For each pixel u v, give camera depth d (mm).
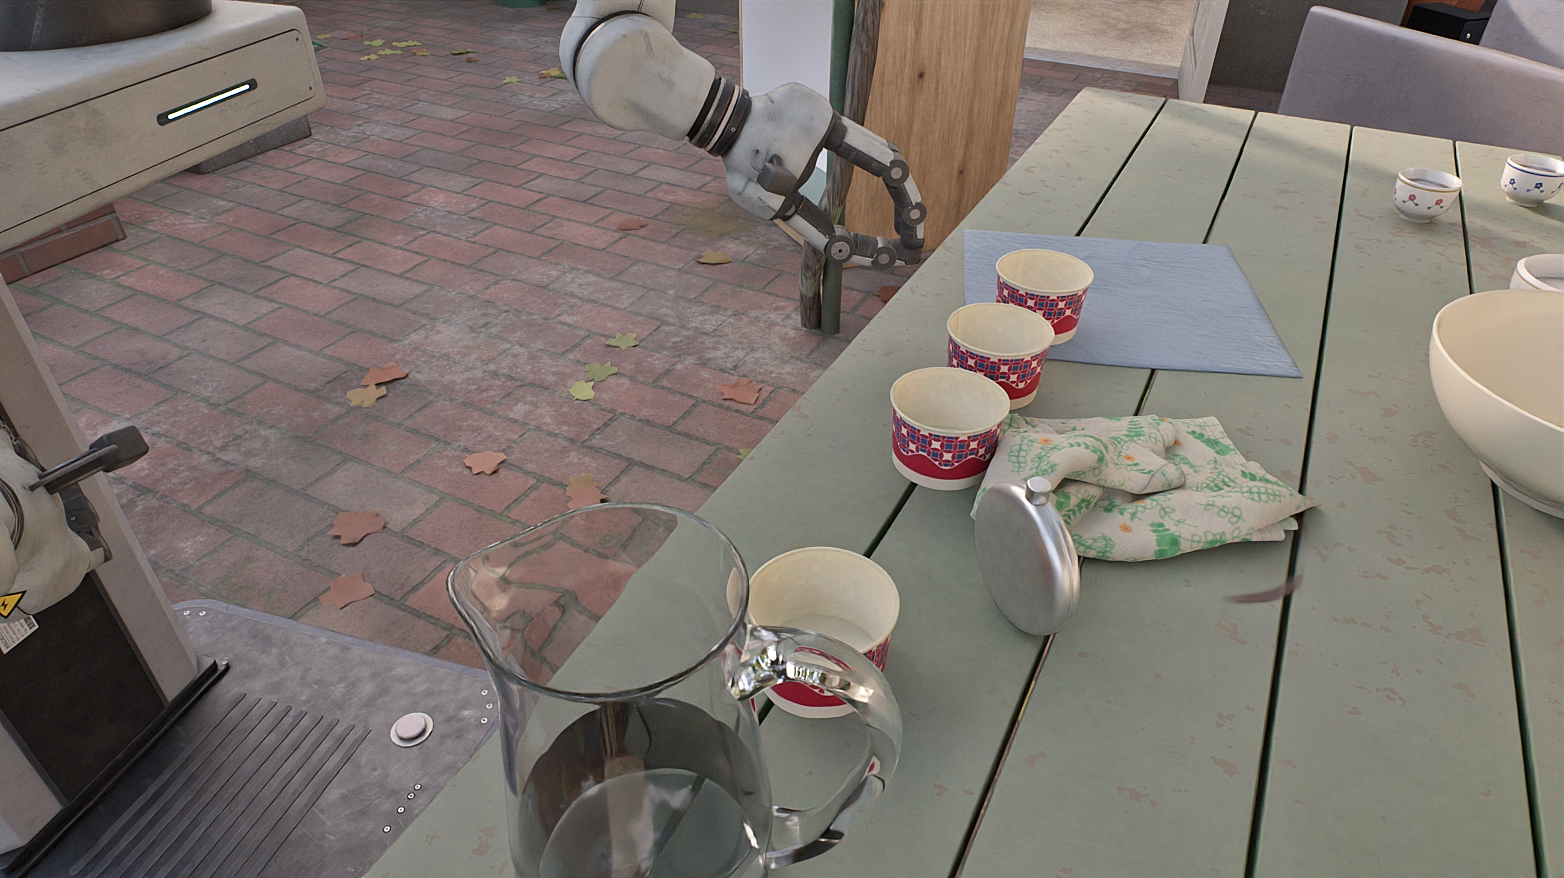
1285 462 775
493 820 514
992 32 2516
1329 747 558
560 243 2828
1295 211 1183
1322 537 704
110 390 2183
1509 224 1160
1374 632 630
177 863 1008
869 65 2002
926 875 492
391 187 3153
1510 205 1208
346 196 3089
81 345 2337
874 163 816
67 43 669
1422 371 889
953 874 509
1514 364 815
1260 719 573
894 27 2384
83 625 1020
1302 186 1249
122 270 2657
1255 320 958
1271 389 861
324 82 4059
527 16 5015
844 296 2585
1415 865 500
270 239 2827
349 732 1140
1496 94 1877
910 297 993
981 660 606
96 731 1059
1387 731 567
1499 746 560
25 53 659
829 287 2345
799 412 824
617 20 739
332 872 1002
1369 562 683
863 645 608
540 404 2158
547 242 2832
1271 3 3959
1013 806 524
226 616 1286
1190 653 613
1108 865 498
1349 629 632
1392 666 607
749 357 2329
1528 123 1836
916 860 499
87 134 625
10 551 391
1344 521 718
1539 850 513
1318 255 1084
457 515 1853
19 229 596
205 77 701
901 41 2413
